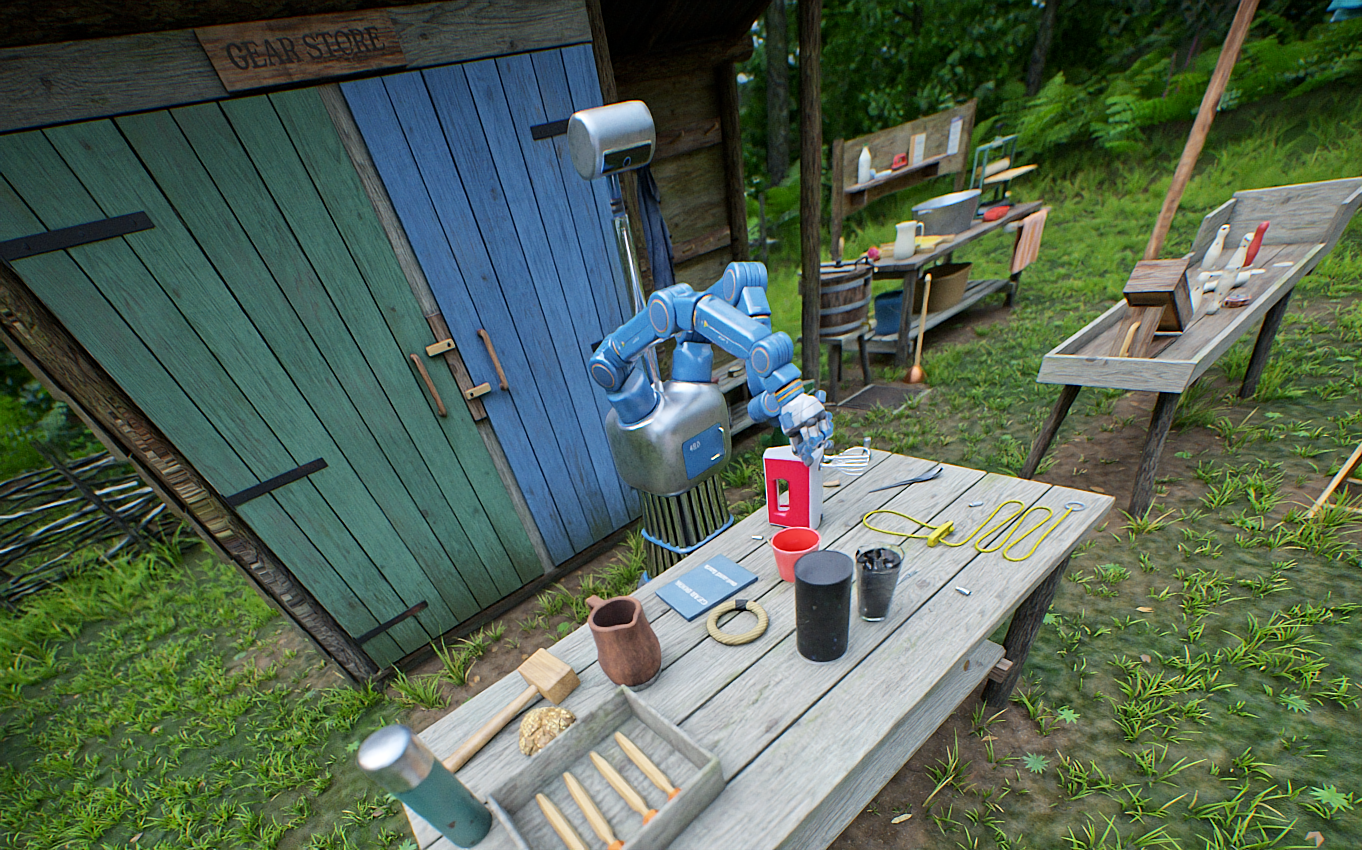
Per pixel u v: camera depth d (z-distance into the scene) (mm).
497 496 2238
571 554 2629
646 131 1184
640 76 2363
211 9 1249
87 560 3959
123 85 1212
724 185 2947
